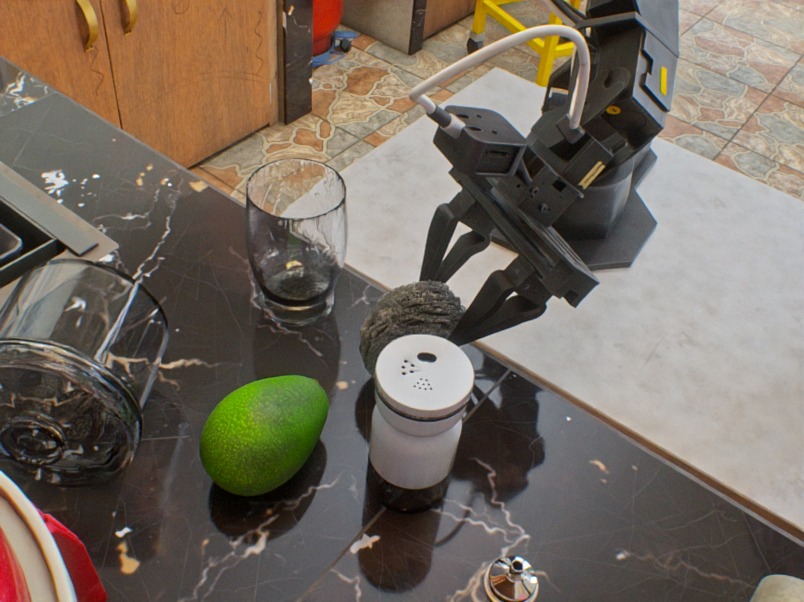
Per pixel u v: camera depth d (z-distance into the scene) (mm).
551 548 542
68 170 785
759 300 863
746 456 710
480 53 453
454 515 553
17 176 769
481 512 557
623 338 801
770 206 992
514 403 630
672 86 564
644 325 818
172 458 564
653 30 549
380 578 515
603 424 623
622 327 812
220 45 1929
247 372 626
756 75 2771
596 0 556
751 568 544
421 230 892
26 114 847
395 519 547
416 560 526
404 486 525
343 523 541
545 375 756
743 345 810
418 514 551
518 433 609
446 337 604
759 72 2791
